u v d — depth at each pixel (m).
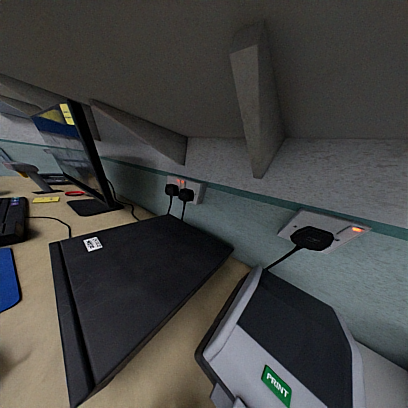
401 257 0.175
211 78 0.088
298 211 0.217
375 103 0.087
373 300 0.218
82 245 0.234
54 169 1.188
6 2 0.059
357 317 0.246
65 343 0.116
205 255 0.258
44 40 0.078
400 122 0.104
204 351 0.133
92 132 0.583
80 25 0.064
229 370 0.116
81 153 0.295
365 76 0.068
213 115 0.150
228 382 0.114
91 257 0.211
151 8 0.052
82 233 0.373
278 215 0.253
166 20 0.056
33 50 0.088
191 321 0.206
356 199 0.177
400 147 0.139
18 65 0.109
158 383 0.144
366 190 0.168
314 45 0.056
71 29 0.067
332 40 0.053
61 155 0.429
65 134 0.300
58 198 0.569
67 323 0.129
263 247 0.310
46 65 0.103
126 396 0.134
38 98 0.435
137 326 0.135
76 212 0.468
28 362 0.145
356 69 0.064
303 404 0.097
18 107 0.633
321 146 0.176
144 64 0.084
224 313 0.179
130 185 0.646
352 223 0.168
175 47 0.068
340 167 0.173
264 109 0.091
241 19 0.051
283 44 0.058
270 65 0.068
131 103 0.153
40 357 0.149
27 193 0.582
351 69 0.065
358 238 0.194
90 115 0.547
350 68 0.064
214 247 0.288
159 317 0.146
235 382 0.112
